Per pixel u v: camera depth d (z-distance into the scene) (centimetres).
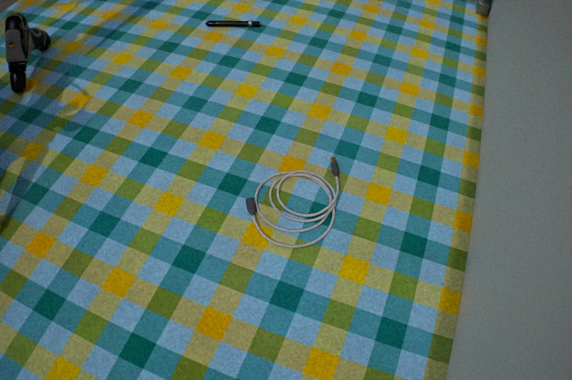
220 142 82.5
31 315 59.1
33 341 56.7
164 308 61.8
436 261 69.2
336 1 118.9
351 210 74.5
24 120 84.0
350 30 109.5
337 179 77.5
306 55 101.2
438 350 60.0
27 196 72.3
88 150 79.6
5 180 74.1
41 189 73.4
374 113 90.0
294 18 111.5
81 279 63.5
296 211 73.8
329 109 89.9
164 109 87.4
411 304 64.4
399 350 59.9
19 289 61.4
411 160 82.5
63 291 62.0
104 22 107.6
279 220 72.5
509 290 45.3
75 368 55.1
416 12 118.6
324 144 83.6
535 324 35.7
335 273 67.1
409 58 103.5
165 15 110.1
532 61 61.4
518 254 46.2
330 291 65.2
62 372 54.5
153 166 78.0
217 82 93.4
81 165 77.3
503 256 51.3
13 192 72.6
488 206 66.2
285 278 66.1
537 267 39.6
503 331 42.8
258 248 69.0
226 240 69.6
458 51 107.6
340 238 71.0
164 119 85.6
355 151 83.0
